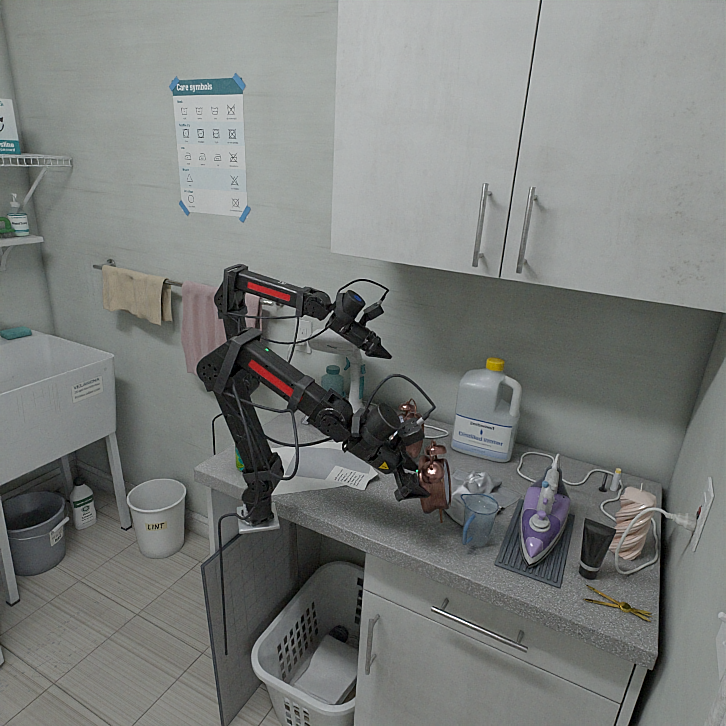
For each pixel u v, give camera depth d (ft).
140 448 8.227
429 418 5.620
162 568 7.449
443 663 3.981
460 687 3.973
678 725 2.466
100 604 6.820
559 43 3.210
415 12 3.537
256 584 5.522
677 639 2.910
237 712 5.594
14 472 6.297
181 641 6.376
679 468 4.320
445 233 3.894
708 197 3.095
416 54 3.614
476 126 3.572
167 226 6.556
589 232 3.444
